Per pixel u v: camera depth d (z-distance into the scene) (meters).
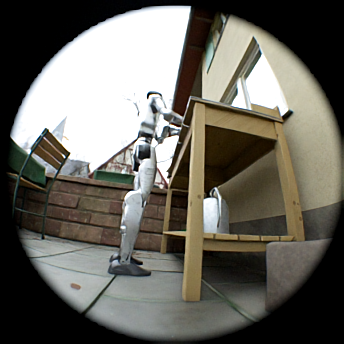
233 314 0.336
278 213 0.864
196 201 0.546
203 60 3.878
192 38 3.546
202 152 0.630
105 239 1.545
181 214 1.771
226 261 1.272
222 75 2.207
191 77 4.837
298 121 0.787
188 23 3.110
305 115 0.736
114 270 0.618
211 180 1.366
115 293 0.418
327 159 0.592
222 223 0.742
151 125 1.020
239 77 1.765
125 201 0.752
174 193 1.823
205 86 3.270
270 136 0.752
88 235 1.526
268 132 0.761
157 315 0.321
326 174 0.591
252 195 1.158
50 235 1.455
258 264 0.944
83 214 1.596
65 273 0.491
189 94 5.573
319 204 0.608
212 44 2.915
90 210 1.633
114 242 1.545
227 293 0.500
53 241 1.151
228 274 0.795
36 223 1.454
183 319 0.311
